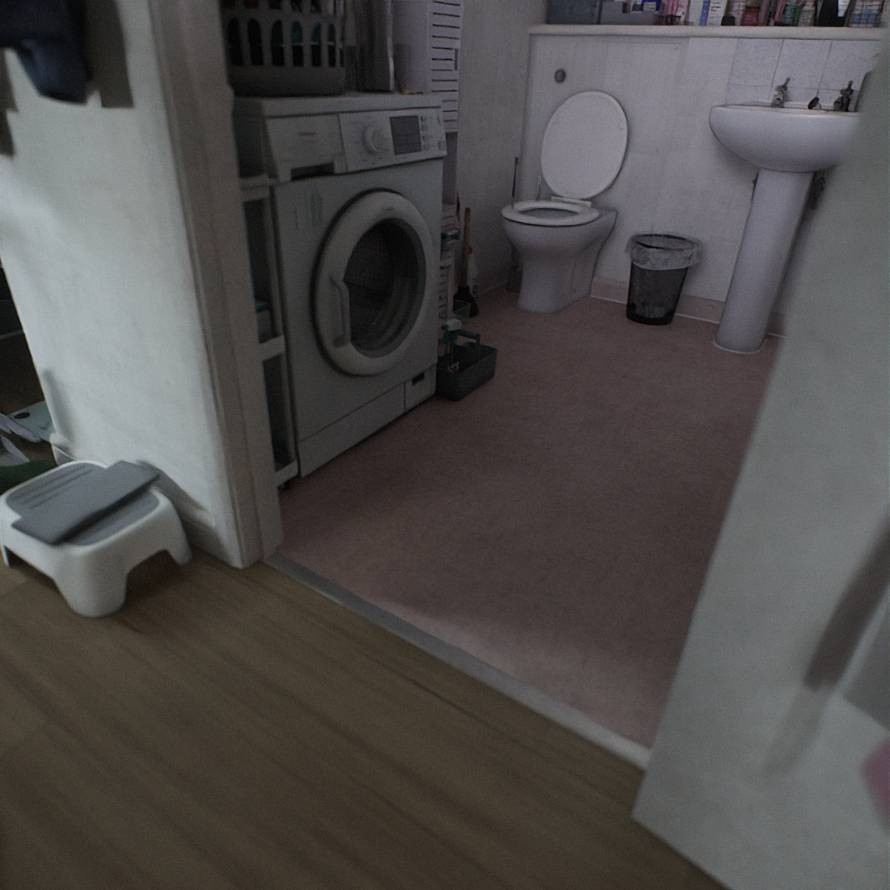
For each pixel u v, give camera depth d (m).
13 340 2.327
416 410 1.969
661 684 1.125
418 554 1.398
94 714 1.038
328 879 0.842
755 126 2.016
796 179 2.139
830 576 0.599
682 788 0.830
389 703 1.074
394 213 1.504
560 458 1.757
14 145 1.166
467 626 1.226
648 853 0.883
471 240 2.788
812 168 2.065
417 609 1.259
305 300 1.405
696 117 2.477
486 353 2.181
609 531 1.490
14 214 1.267
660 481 1.676
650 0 2.552
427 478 1.652
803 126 1.942
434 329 1.893
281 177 1.233
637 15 2.526
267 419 1.260
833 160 2.010
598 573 1.365
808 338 0.536
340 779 0.959
